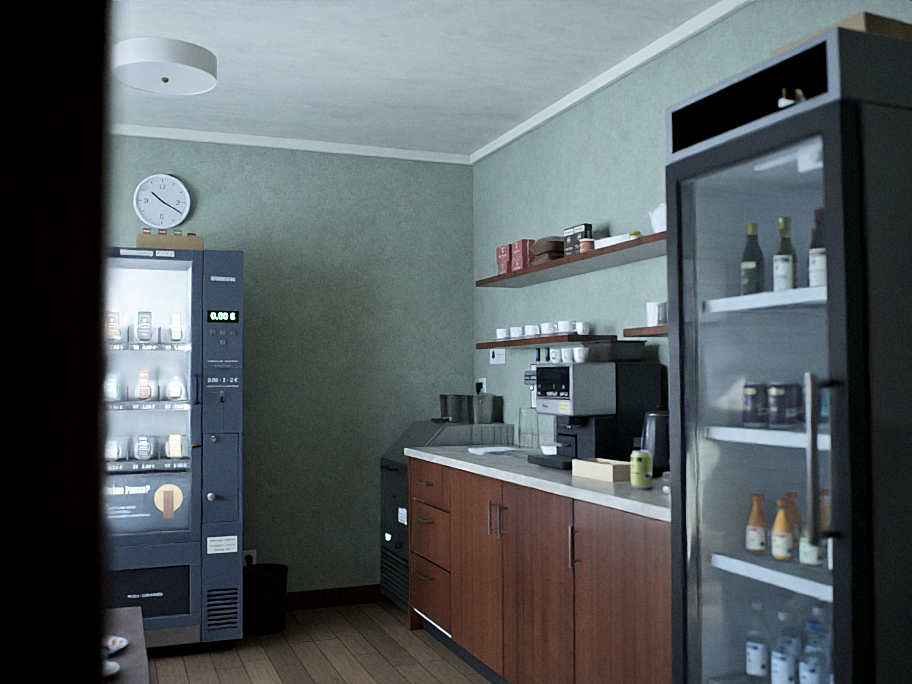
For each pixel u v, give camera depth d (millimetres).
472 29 3274
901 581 1736
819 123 1778
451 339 5088
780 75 1889
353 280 4886
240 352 3991
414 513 4262
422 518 4099
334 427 4809
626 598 2507
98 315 351
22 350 340
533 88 3956
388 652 3957
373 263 4933
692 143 2179
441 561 3909
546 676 2959
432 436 4479
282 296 4734
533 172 4440
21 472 338
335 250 4855
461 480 3697
